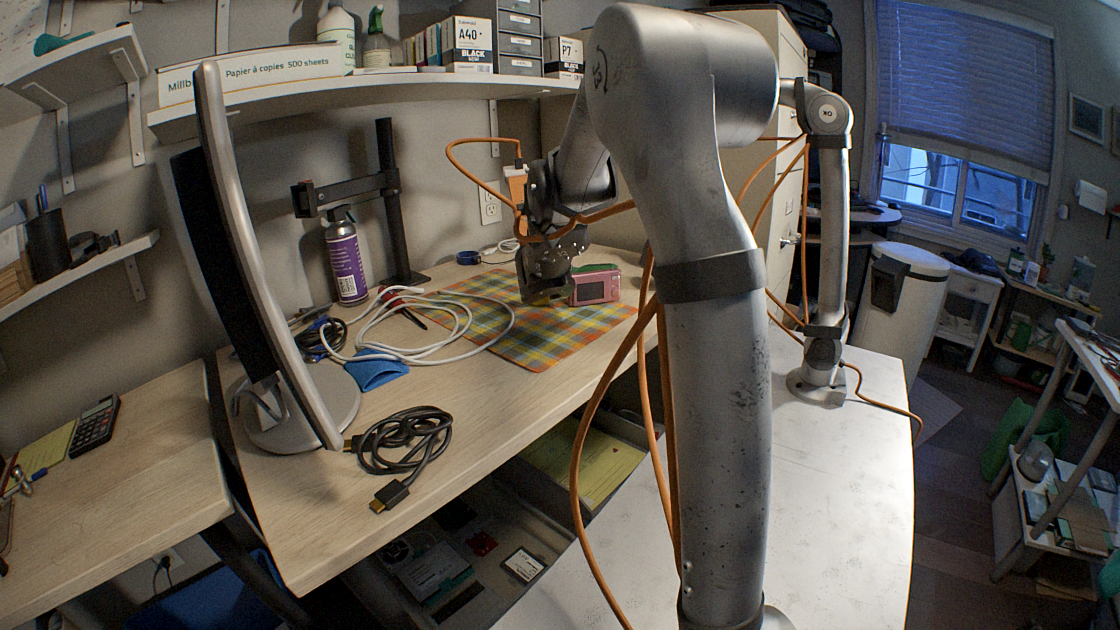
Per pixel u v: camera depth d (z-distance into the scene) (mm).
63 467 229
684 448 167
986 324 1437
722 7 686
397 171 757
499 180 1070
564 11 1050
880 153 1906
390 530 309
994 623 462
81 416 317
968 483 951
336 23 535
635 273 868
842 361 589
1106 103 602
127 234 405
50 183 241
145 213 427
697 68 132
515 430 428
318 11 560
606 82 149
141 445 327
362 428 422
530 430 435
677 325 162
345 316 707
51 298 282
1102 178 797
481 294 779
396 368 526
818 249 2197
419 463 364
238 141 539
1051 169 1077
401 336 630
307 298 742
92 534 176
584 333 623
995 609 498
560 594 342
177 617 424
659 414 1187
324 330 627
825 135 463
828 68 1791
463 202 1000
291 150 631
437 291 783
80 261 272
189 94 308
